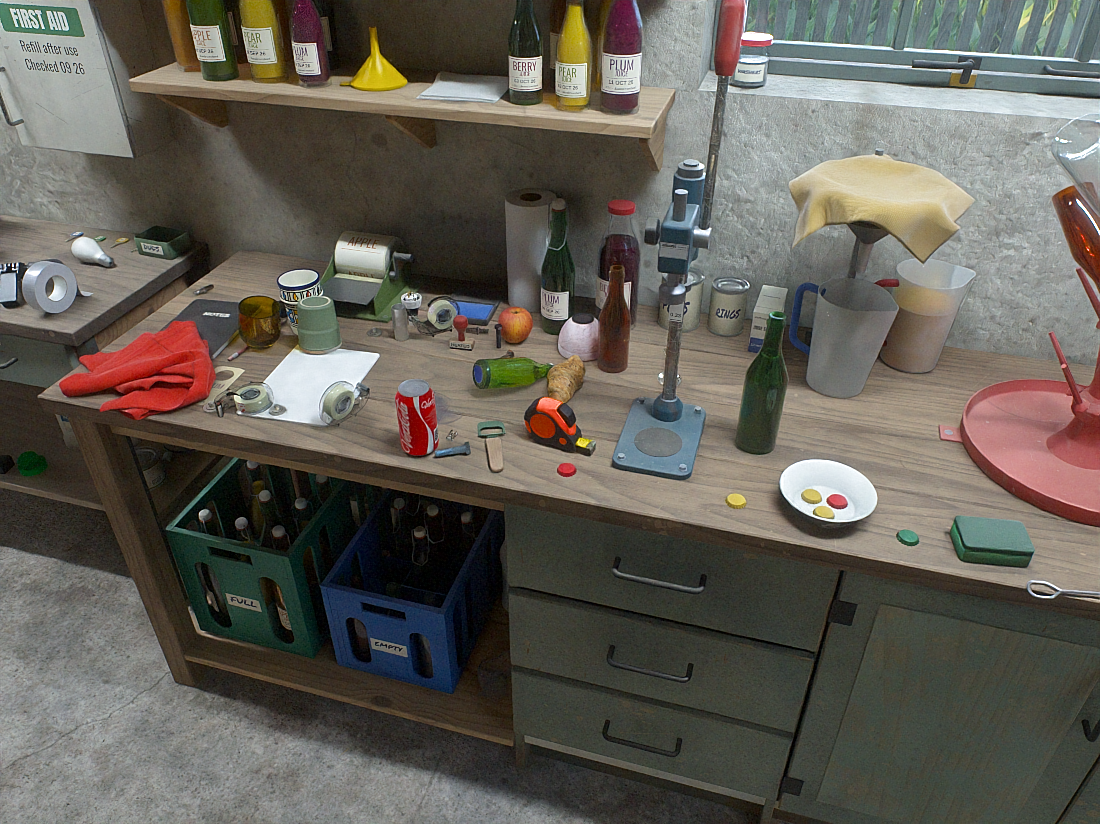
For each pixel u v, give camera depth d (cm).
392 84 155.3
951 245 158.6
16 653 210.6
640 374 159.6
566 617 150.0
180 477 219.8
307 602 186.1
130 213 209.7
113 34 172.1
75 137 184.3
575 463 137.8
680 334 137.1
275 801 179.3
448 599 174.2
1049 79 152.4
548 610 150.3
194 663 200.2
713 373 159.9
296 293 164.2
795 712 147.0
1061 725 131.1
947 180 134.0
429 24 163.0
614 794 180.7
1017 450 139.3
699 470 136.4
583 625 149.9
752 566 131.0
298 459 143.0
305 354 164.3
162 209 206.2
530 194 171.8
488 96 150.1
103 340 186.3
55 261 188.9
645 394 154.1
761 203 164.3
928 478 134.9
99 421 152.3
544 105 147.4
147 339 163.5
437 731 193.0
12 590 227.5
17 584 229.3
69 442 226.0
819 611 132.3
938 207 126.6
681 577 136.6
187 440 156.9
